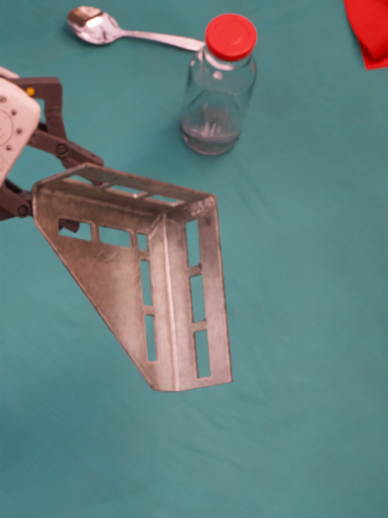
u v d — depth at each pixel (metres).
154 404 1.119
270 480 1.093
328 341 1.139
